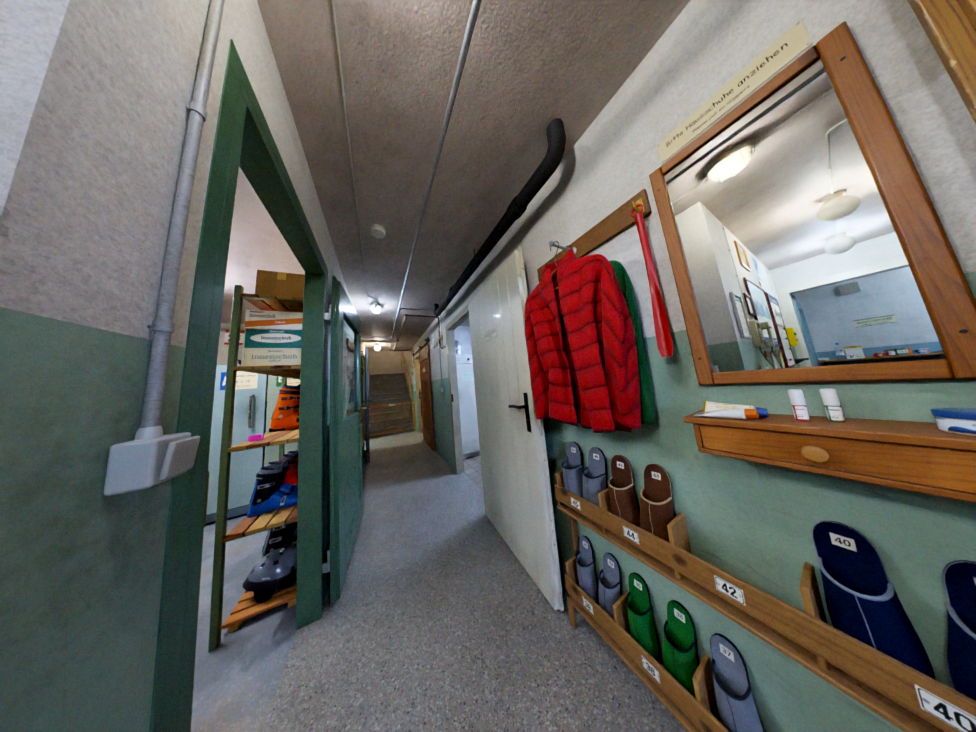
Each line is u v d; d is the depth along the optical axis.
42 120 0.199
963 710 0.284
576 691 0.729
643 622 0.709
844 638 0.365
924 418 0.356
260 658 0.896
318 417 1.190
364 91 0.764
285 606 1.124
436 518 1.817
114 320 0.258
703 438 0.537
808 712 0.457
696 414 0.560
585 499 0.902
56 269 0.209
